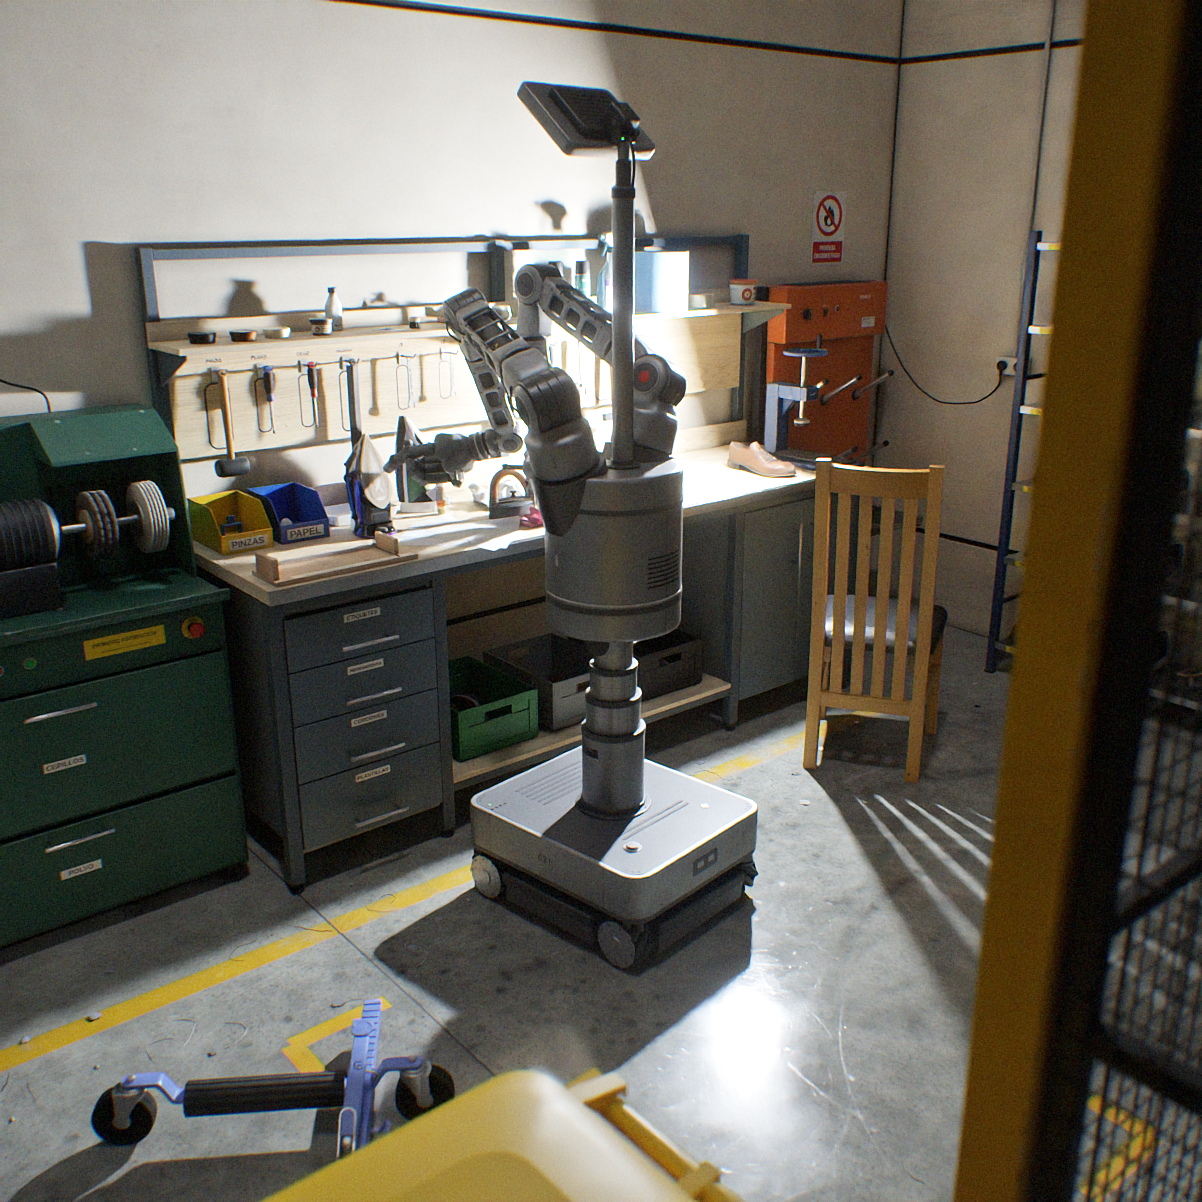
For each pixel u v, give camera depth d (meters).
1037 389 4.923
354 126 3.635
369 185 3.711
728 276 4.771
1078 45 4.526
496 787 3.362
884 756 4.199
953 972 3.015
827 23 4.789
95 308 3.286
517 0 3.885
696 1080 2.643
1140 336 0.812
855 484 3.701
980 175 4.929
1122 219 0.790
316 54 3.509
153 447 3.184
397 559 3.288
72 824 3.064
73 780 3.037
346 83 3.587
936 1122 2.522
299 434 3.705
